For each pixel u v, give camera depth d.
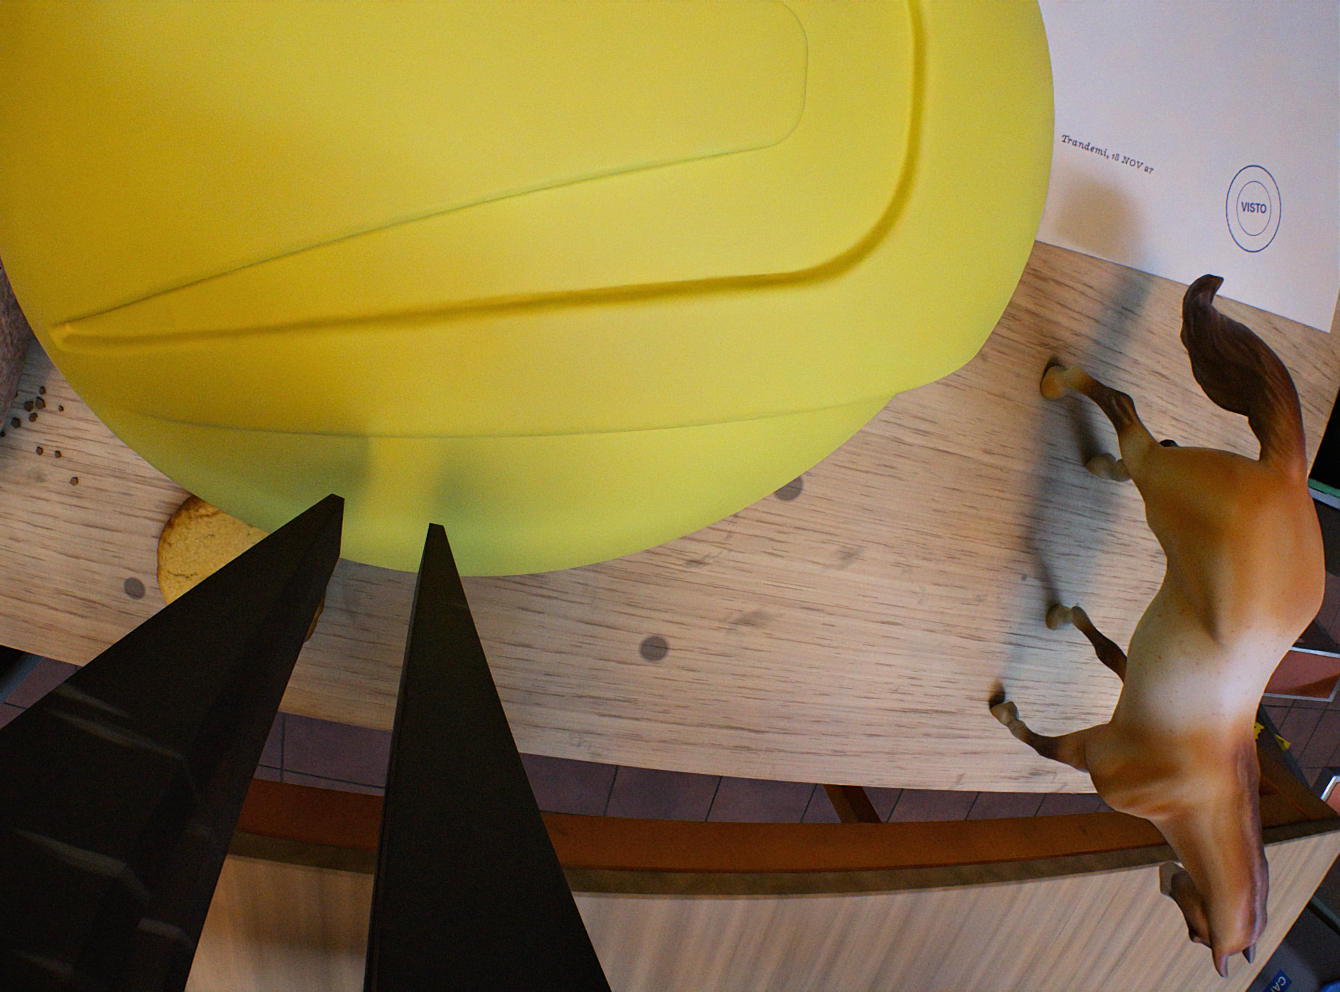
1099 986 0.403
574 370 0.096
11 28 0.079
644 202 0.090
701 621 0.302
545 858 0.057
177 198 0.080
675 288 0.097
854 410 0.142
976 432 0.297
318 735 1.274
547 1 0.075
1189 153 0.273
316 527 0.074
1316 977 1.650
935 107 0.099
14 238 0.093
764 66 0.085
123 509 0.245
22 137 0.082
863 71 0.095
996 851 0.368
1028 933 0.362
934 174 0.103
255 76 0.074
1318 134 0.280
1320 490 0.653
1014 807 1.652
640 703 0.309
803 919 0.321
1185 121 0.268
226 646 0.059
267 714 0.073
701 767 0.325
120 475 0.241
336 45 0.073
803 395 0.113
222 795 0.065
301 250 0.084
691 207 0.093
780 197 0.097
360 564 0.269
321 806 0.303
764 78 0.086
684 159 0.087
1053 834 0.388
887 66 0.096
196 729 0.053
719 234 0.096
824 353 0.110
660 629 0.300
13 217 0.090
